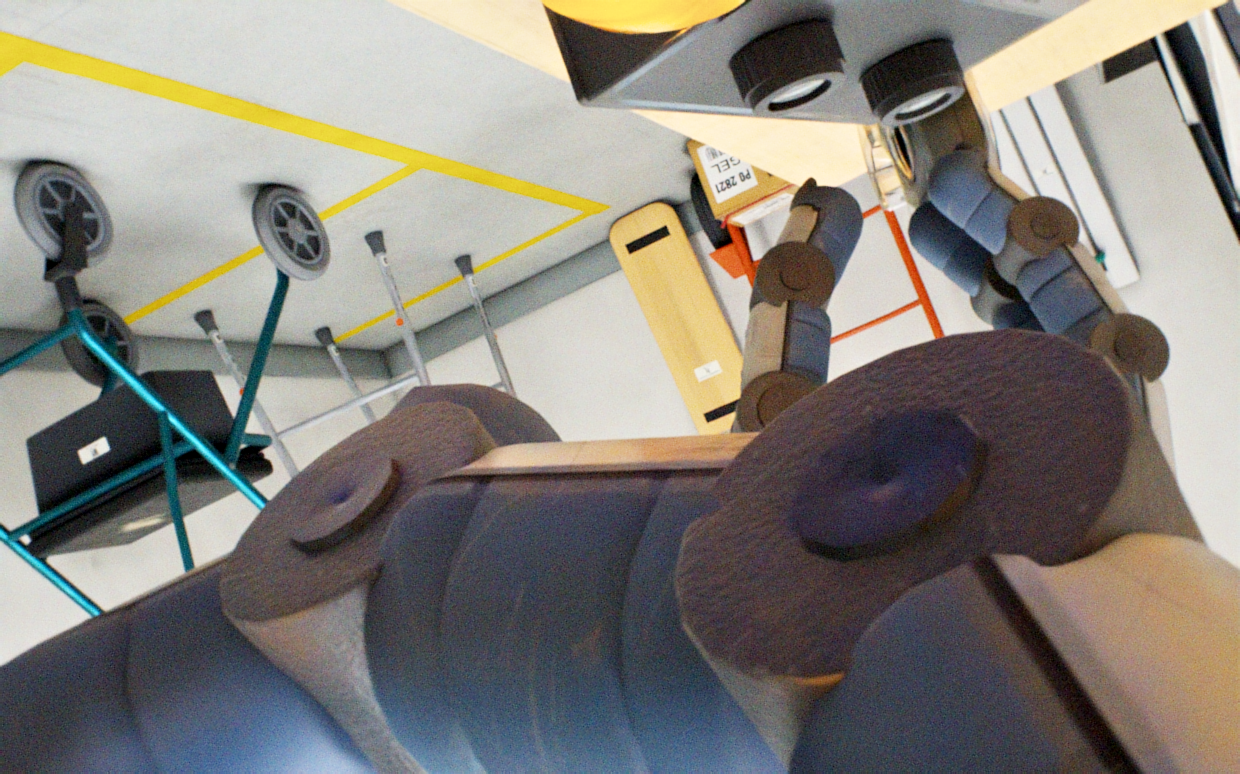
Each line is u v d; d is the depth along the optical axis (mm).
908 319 3944
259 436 2729
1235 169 1547
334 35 2459
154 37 2256
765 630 51
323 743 77
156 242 3059
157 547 3387
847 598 50
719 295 4153
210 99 2520
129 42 2244
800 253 354
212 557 3538
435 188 3345
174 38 2281
